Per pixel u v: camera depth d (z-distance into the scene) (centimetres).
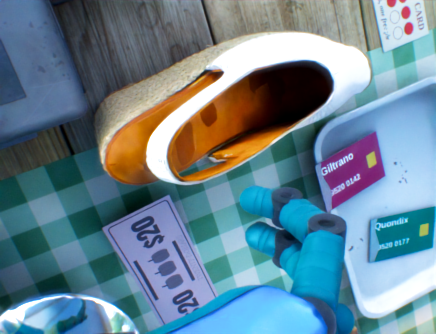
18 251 41.6
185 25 40.7
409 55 48.2
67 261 43.2
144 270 45.7
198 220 46.1
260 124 39.1
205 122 33.3
